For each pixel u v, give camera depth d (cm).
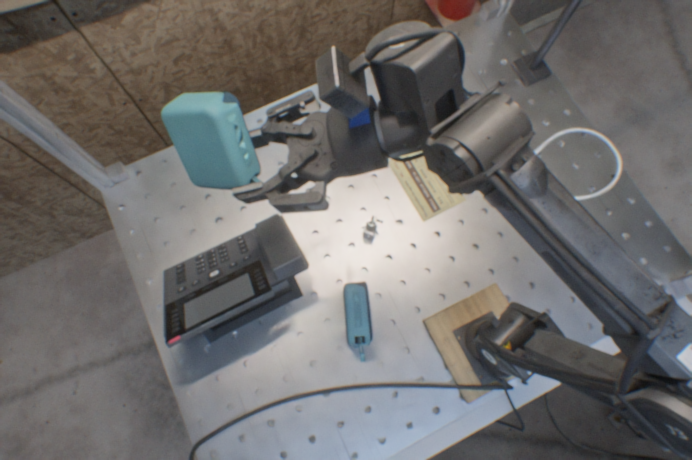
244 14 112.7
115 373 163.1
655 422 39.4
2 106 61.9
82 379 162.6
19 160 122.4
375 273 83.0
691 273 81.1
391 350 79.1
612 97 193.1
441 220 85.8
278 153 90.1
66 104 112.6
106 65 109.1
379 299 81.7
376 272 83.1
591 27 203.1
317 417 76.2
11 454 156.4
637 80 195.2
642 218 85.6
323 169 46.0
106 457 155.4
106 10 95.4
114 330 167.4
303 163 46.5
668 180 182.2
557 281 82.4
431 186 87.7
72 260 175.0
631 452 154.7
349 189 89.1
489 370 72.6
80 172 80.1
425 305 81.3
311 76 147.6
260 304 81.6
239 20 113.6
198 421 76.2
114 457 155.4
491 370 73.8
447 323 79.3
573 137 90.5
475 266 83.3
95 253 175.7
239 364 78.7
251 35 119.9
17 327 168.1
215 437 75.5
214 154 47.5
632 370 37.1
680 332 36.3
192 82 125.4
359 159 44.5
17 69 98.7
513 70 95.0
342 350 80.4
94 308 169.7
